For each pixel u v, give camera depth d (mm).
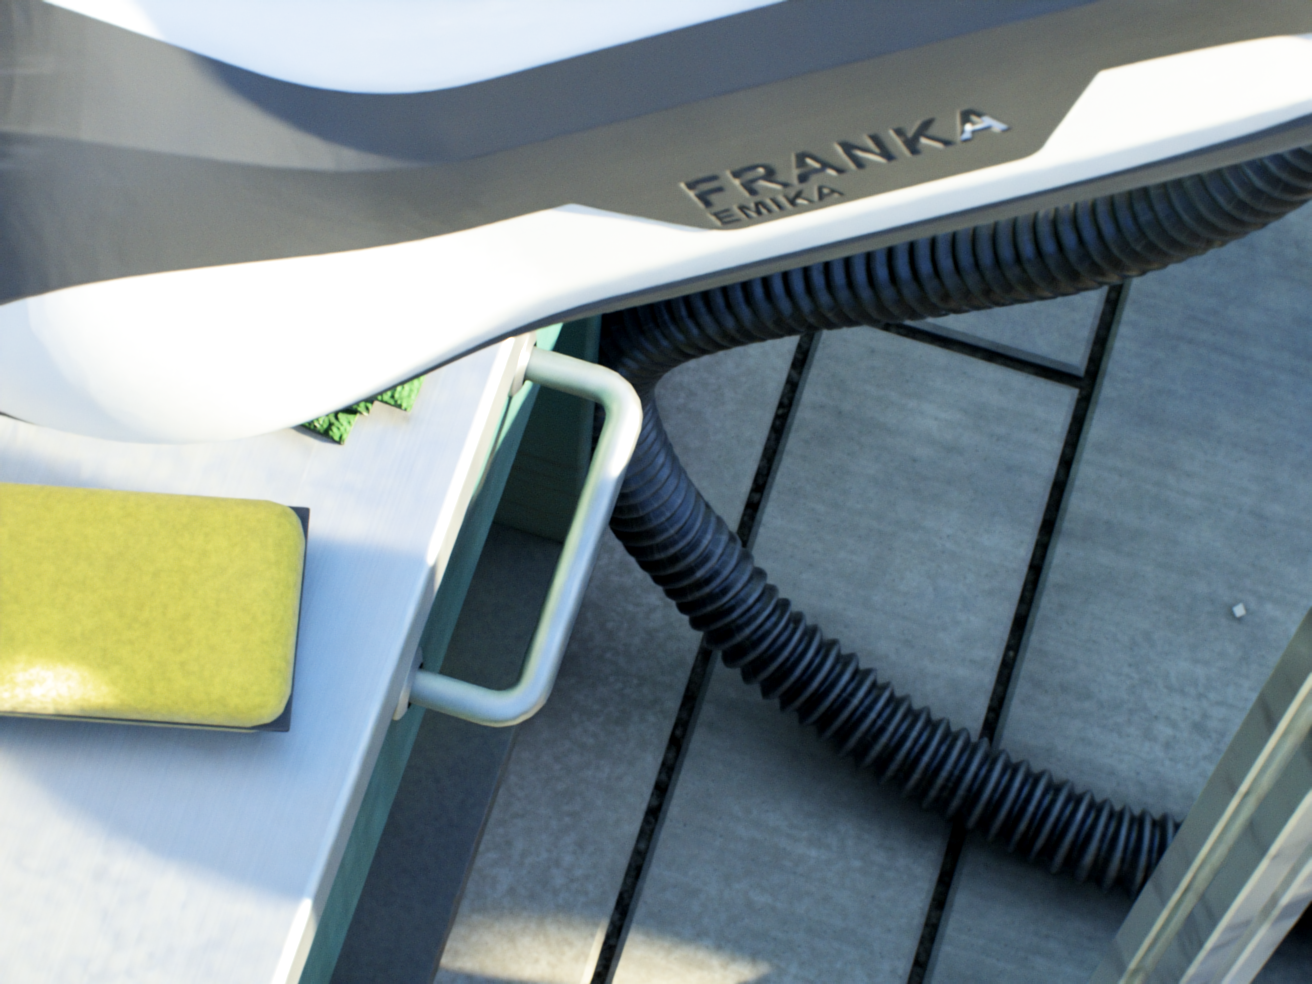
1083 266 1476
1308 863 1264
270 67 481
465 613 1868
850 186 473
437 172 473
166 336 497
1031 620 2017
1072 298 2092
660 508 1869
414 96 474
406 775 1834
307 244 484
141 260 486
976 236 1514
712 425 2052
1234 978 1402
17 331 499
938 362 2073
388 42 478
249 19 483
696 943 1937
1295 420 2068
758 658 1927
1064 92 452
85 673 1019
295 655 1037
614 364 1720
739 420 2054
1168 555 2033
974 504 2041
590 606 2008
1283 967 1945
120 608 1026
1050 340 2081
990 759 1937
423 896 1811
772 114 458
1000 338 2080
